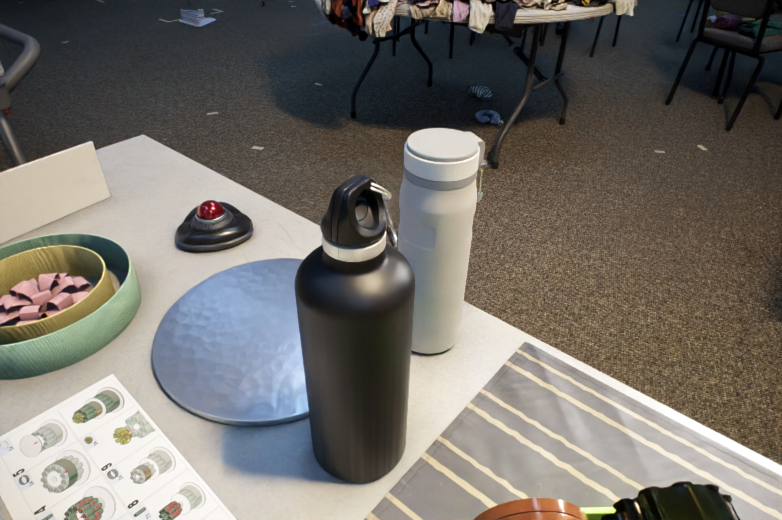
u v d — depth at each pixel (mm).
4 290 674
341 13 2166
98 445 513
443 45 4337
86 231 803
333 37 4470
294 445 517
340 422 433
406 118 3097
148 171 958
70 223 819
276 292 683
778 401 1501
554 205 2340
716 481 494
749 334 1715
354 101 3028
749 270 1988
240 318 643
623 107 3302
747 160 2735
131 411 545
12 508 462
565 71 3853
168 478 487
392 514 464
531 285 1893
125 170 960
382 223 365
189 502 469
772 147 2869
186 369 578
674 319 1765
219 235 761
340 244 356
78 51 4023
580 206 2337
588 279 1927
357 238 350
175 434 525
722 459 513
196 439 520
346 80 3609
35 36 4327
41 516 457
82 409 545
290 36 4470
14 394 560
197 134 2866
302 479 489
